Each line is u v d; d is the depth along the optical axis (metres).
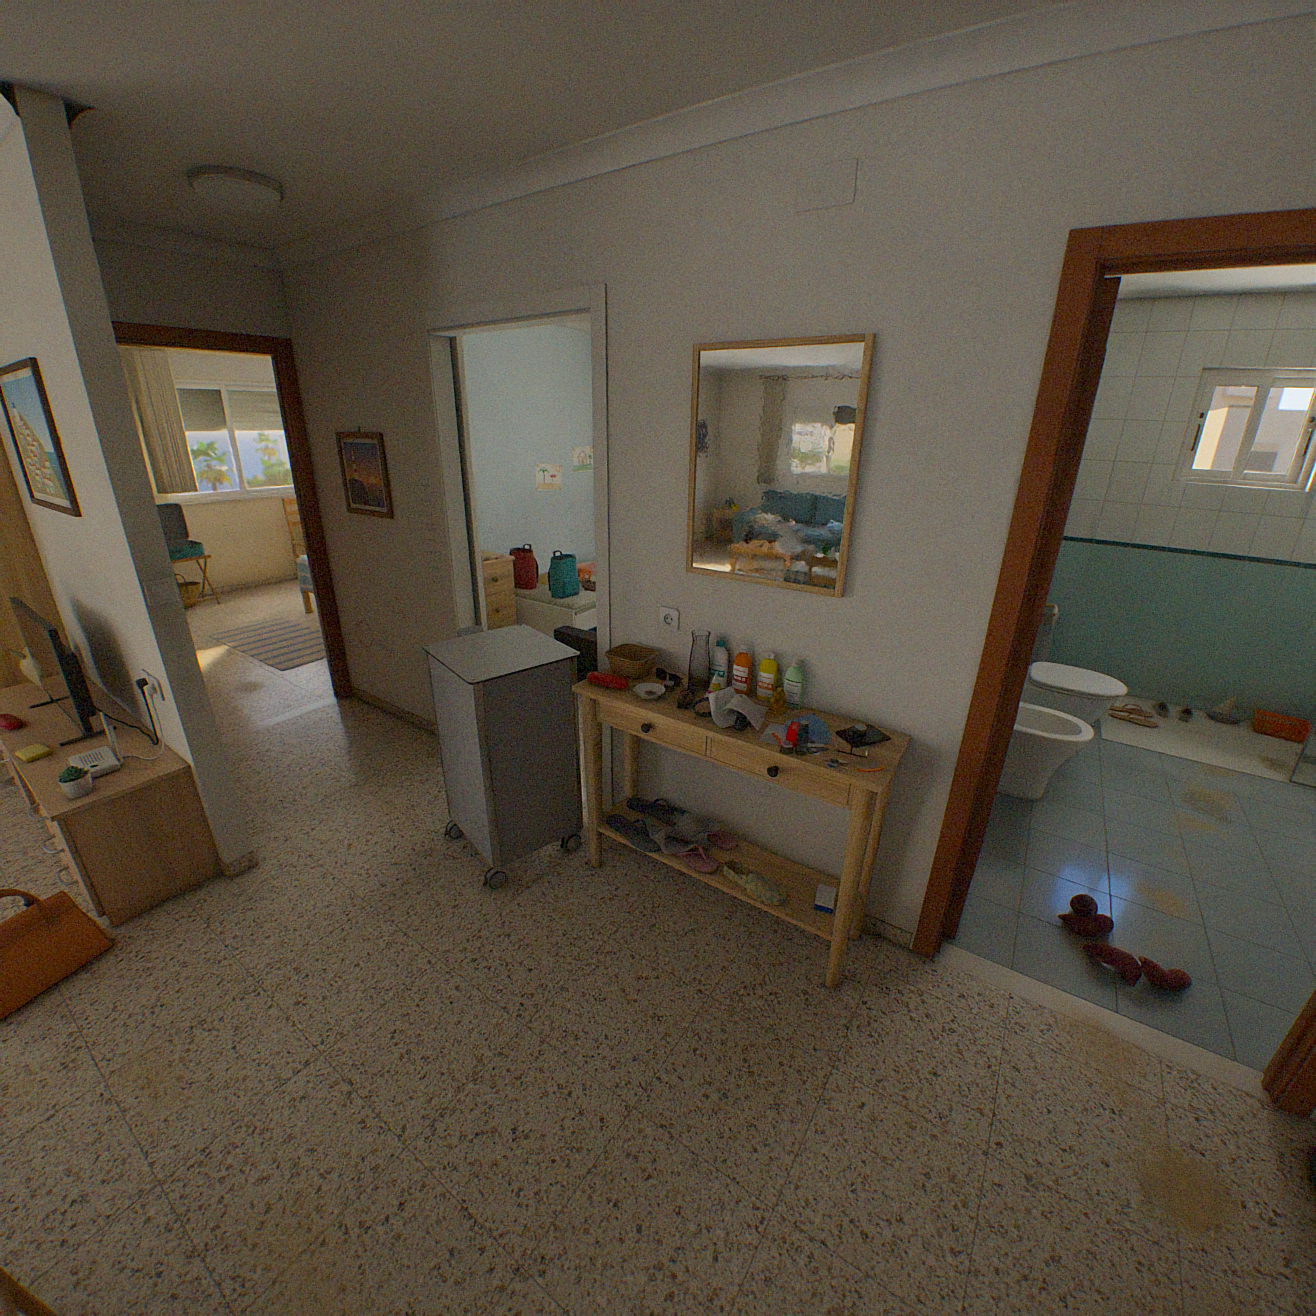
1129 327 3.419
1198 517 3.493
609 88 1.448
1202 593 3.585
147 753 2.126
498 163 1.885
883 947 1.985
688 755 2.295
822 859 2.080
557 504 4.956
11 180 1.513
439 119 1.601
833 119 1.415
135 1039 1.601
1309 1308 1.082
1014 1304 1.121
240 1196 1.270
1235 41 1.007
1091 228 1.203
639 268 1.823
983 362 1.394
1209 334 3.227
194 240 2.561
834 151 1.435
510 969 1.880
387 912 2.088
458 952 1.936
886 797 1.786
